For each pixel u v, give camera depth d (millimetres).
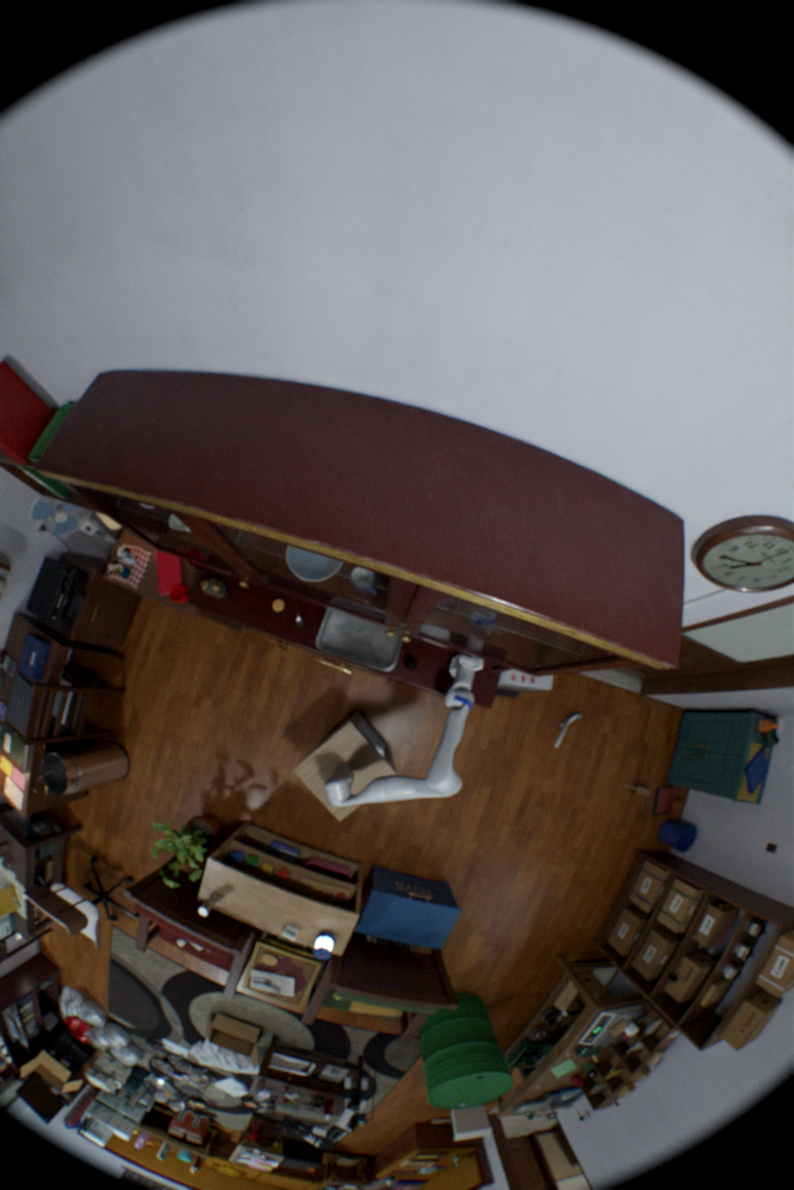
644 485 573
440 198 237
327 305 447
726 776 1520
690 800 2078
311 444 595
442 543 554
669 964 1087
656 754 2225
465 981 1835
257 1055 1347
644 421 440
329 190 248
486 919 1979
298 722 2312
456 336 447
